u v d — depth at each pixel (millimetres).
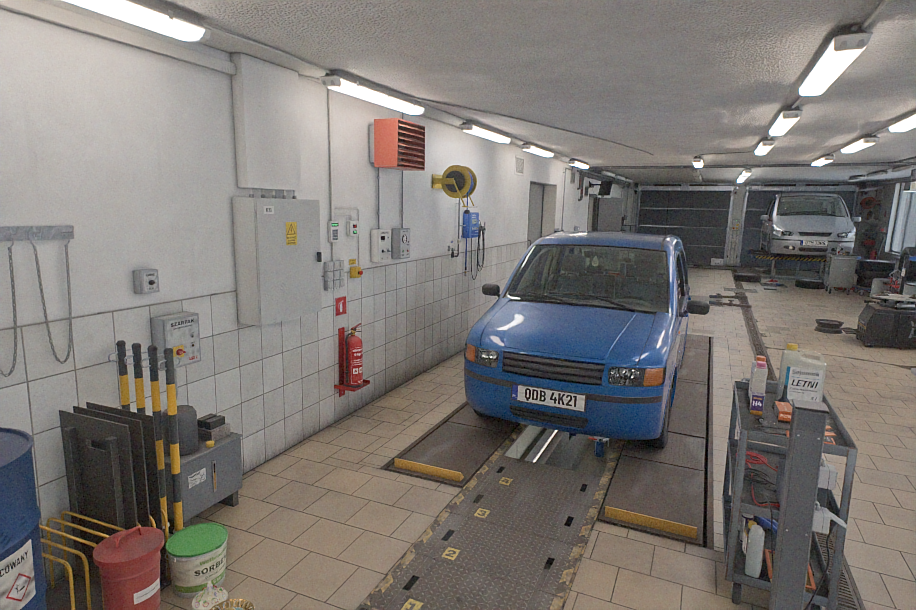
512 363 4117
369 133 4773
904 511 3597
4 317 2451
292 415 4207
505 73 3681
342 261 4525
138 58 2882
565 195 11289
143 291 2943
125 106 2841
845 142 7206
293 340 4135
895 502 3701
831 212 15993
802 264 17826
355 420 4770
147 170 2973
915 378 6450
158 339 3063
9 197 2427
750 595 2765
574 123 5831
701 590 2785
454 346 6868
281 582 2758
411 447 4272
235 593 2681
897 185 15151
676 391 5708
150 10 2476
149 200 2998
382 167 4810
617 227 14825
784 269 17790
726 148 8033
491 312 4699
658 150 8437
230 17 2720
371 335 5107
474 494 3601
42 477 2653
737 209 18353
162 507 2891
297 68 3709
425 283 5996
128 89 2848
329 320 4510
